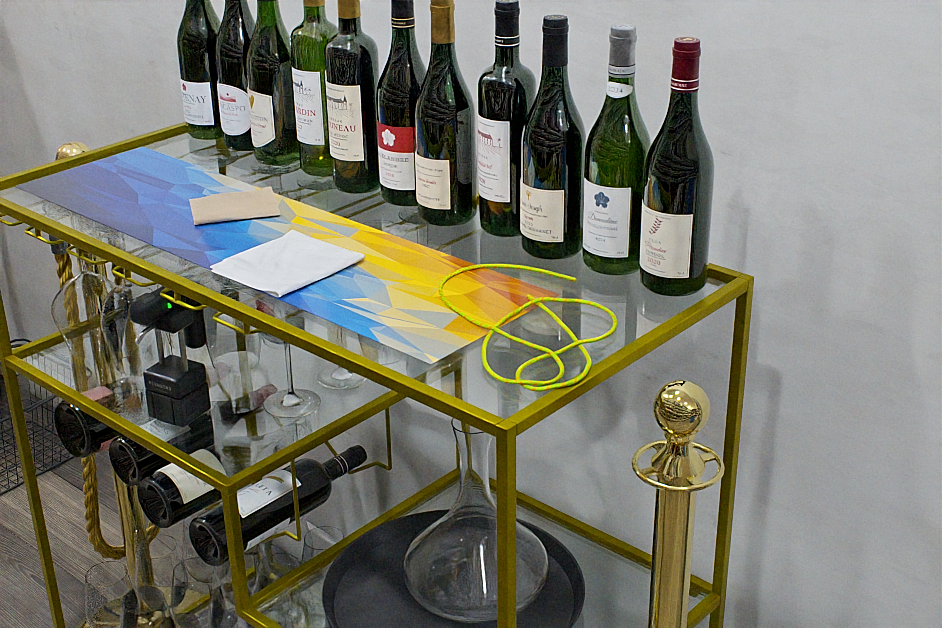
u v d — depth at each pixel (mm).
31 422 3257
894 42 1477
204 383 1840
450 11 1645
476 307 1527
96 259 2146
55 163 1972
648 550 2035
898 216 1547
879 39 1488
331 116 1821
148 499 1912
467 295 1556
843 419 1700
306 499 1893
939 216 1512
